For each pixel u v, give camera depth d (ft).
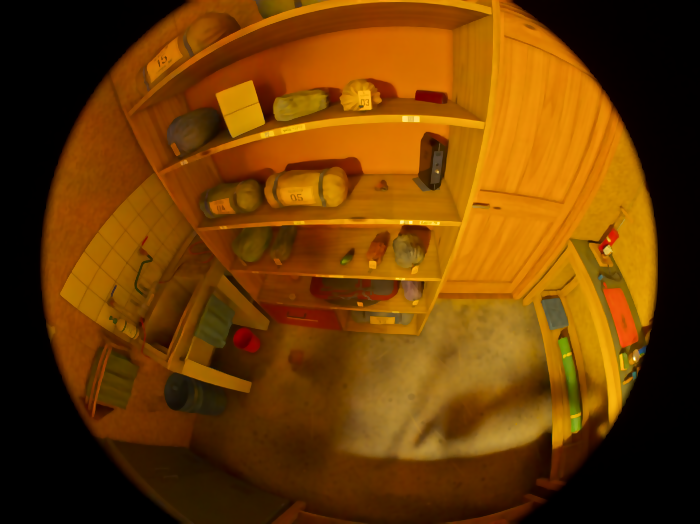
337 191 2.447
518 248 4.069
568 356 3.156
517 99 1.786
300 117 1.808
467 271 5.060
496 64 0.854
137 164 2.751
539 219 3.221
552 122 1.788
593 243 2.776
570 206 2.712
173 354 2.575
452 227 2.567
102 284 2.214
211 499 1.676
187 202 2.684
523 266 4.461
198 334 3.018
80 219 1.636
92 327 1.878
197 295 3.305
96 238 2.050
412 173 2.975
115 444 1.339
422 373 4.616
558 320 3.929
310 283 4.715
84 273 1.794
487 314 5.239
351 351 5.249
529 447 2.642
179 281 3.899
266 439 3.894
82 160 1.376
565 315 3.937
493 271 4.886
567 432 2.144
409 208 2.454
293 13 0.774
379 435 3.819
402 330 5.299
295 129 1.634
